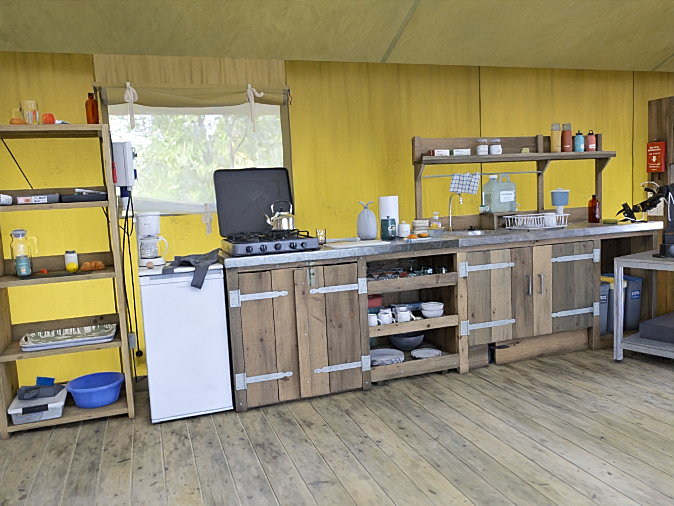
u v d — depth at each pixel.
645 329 3.685
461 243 3.508
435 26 3.667
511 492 2.207
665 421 2.776
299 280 3.190
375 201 4.027
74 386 3.267
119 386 3.252
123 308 3.092
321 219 3.900
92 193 3.318
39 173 3.298
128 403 3.144
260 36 3.450
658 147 4.612
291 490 2.303
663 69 4.780
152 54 3.438
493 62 4.202
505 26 3.788
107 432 2.980
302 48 3.640
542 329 3.813
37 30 3.074
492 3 3.548
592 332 3.971
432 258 3.882
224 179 3.615
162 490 2.355
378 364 3.540
